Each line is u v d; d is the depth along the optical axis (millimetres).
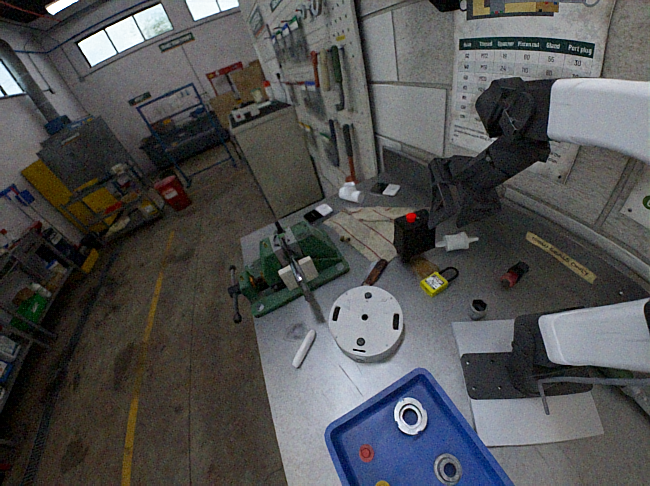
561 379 206
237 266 2061
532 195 440
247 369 1330
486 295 438
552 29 257
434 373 367
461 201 330
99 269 2786
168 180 3153
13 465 1088
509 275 424
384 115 799
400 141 793
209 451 1043
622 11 165
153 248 2762
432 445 295
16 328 1623
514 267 438
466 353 356
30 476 1026
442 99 538
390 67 648
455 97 495
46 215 2925
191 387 1324
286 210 2292
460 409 320
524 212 429
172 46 4778
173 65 5015
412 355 398
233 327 1582
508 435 269
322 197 2371
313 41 911
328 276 566
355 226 701
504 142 259
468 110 481
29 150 2903
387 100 741
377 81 744
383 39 611
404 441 309
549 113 173
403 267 545
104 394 1409
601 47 208
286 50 1262
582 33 221
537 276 432
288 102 1981
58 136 3237
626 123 109
